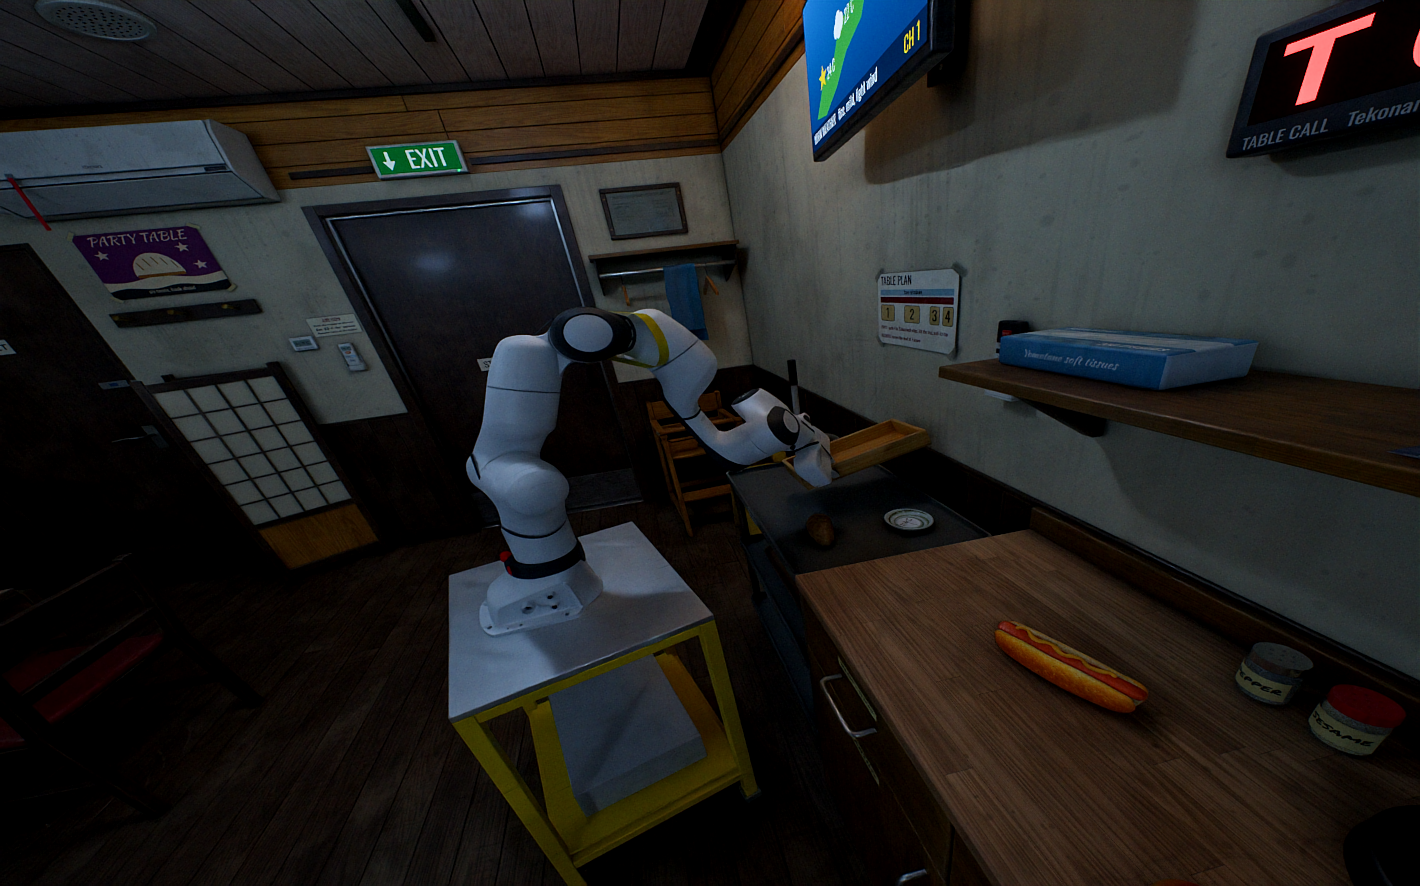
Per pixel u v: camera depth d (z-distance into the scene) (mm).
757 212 1902
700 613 847
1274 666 500
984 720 542
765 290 2065
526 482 719
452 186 2010
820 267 1494
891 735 579
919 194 971
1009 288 819
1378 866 363
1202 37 496
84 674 1320
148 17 1287
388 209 2000
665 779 1046
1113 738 506
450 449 2554
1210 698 537
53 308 1944
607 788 981
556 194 2082
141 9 1253
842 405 1614
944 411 1085
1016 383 579
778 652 1384
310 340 2143
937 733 533
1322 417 383
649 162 2101
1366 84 376
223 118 1792
